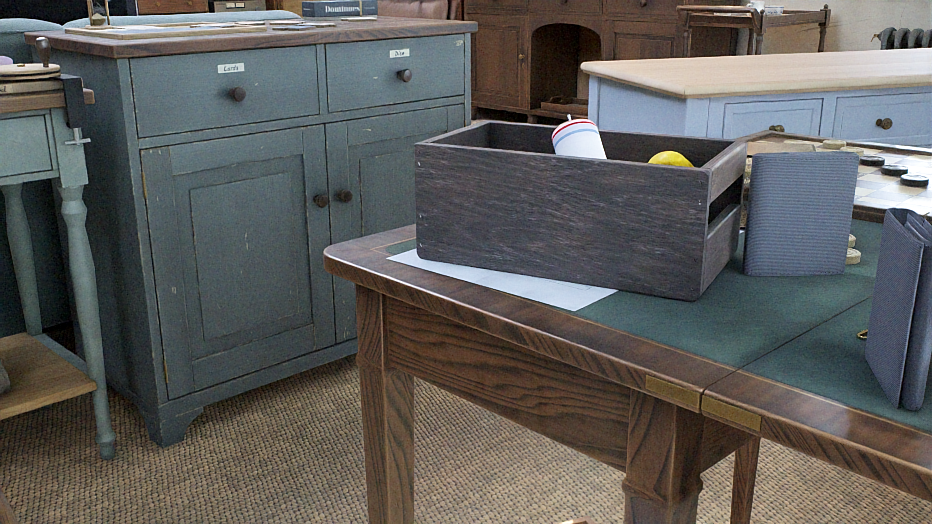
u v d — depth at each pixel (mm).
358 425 2076
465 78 2359
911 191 1049
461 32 2294
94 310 1837
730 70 1834
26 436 2038
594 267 772
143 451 1971
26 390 1831
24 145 1675
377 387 910
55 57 1936
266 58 1949
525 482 1845
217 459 1937
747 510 1572
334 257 863
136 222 1831
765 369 621
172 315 1930
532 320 708
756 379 607
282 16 2549
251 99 1945
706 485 1833
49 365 1944
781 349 653
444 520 1721
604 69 1904
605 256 764
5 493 1820
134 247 1864
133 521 1725
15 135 1660
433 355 844
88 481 1859
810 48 4817
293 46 1988
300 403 2181
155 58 1782
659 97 1744
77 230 1782
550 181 768
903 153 1253
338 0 2458
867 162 1178
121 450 1976
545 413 755
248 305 2058
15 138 1662
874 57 2051
